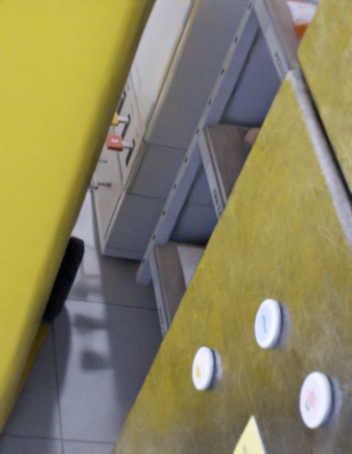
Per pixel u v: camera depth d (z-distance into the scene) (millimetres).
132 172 2426
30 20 1446
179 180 2378
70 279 2286
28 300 1743
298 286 945
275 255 1002
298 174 978
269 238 1021
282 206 1002
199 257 2413
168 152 2397
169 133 2360
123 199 2475
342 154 899
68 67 1475
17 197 1625
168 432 1218
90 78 1478
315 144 956
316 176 941
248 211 1080
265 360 990
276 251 1001
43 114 1529
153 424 1273
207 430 1105
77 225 2675
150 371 1312
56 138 1548
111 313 2483
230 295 1095
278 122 1039
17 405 2199
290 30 1967
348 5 927
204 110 2281
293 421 917
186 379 1186
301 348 922
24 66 1490
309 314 917
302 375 913
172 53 2247
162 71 2308
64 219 1638
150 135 2357
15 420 2169
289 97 1022
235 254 1098
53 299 2273
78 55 1461
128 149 2485
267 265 1016
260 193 1057
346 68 914
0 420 1948
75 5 1419
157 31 2389
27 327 1786
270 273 1007
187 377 1183
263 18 2031
